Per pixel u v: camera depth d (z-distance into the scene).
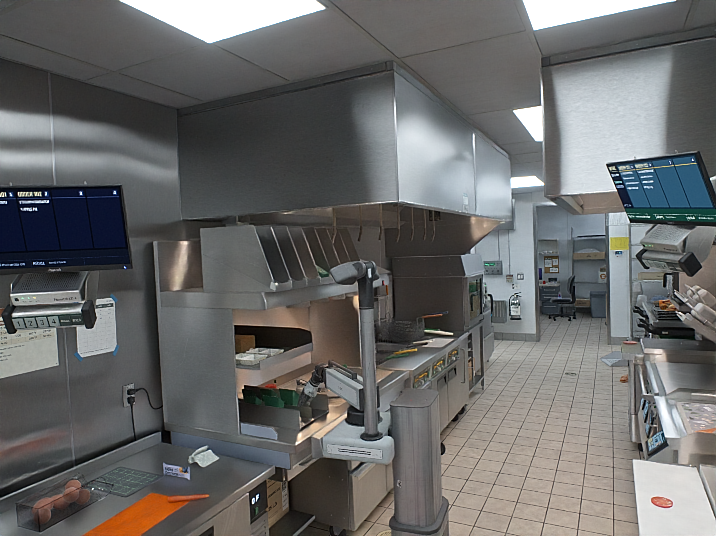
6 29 1.861
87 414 2.448
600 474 3.837
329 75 2.516
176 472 2.306
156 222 2.851
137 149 2.742
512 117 3.543
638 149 2.224
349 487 2.946
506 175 4.861
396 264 5.712
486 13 1.914
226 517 2.100
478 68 2.520
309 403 2.619
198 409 2.681
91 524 1.924
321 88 2.530
